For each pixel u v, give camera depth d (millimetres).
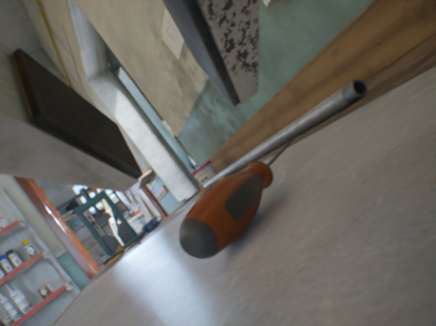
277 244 93
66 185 7601
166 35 967
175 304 108
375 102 211
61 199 7344
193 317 86
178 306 104
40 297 2717
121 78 2456
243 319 66
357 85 300
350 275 54
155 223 964
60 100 58
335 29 506
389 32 415
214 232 112
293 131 394
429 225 52
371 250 57
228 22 51
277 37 614
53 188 7349
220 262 117
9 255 2627
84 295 427
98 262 7175
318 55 527
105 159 64
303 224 93
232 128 989
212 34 52
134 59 1318
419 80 174
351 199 85
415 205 60
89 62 2234
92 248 6779
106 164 63
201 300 94
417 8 374
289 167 211
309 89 590
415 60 278
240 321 66
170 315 101
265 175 163
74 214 6895
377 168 93
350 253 61
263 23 622
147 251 375
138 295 168
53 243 2876
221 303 82
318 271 63
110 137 71
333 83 537
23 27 2889
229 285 89
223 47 55
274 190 173
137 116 2482
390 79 277
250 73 66
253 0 51
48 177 57
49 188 7286
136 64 1335
